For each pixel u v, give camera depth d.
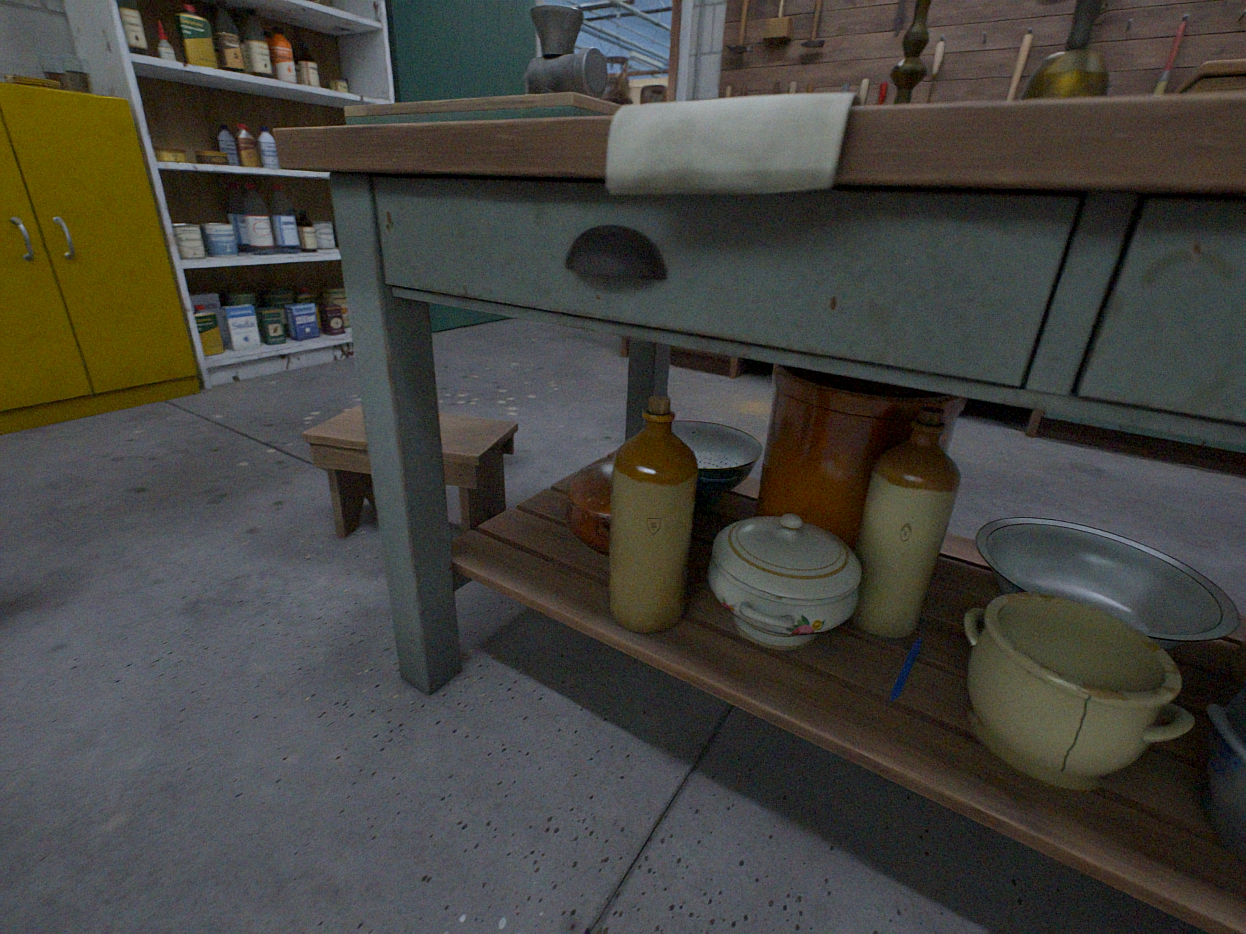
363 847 0.712
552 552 0.941
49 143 1.706
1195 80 0.659
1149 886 0.505
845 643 0.772
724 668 0.721
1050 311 0.367
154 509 1.421
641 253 0.479
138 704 0.892
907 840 0.748
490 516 1.367
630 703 0.933
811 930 0.650
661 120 0.378
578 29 0.895
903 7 2.404
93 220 1.827
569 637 1.067
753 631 0.763
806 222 0.417
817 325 0.435
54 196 1.742
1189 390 0.336
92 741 0.830
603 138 0.437
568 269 0.538
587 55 0.866
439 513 0.848
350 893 0.665
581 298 0.540
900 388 0.979
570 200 0.514
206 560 1.238
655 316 0.505
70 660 0.967
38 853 0.691
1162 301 0.330
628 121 0.388
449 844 0.720
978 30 2.339
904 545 0.726
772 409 0.918
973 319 0.381
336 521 1.325
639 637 0.766
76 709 0.879
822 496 0.848
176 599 1.119
